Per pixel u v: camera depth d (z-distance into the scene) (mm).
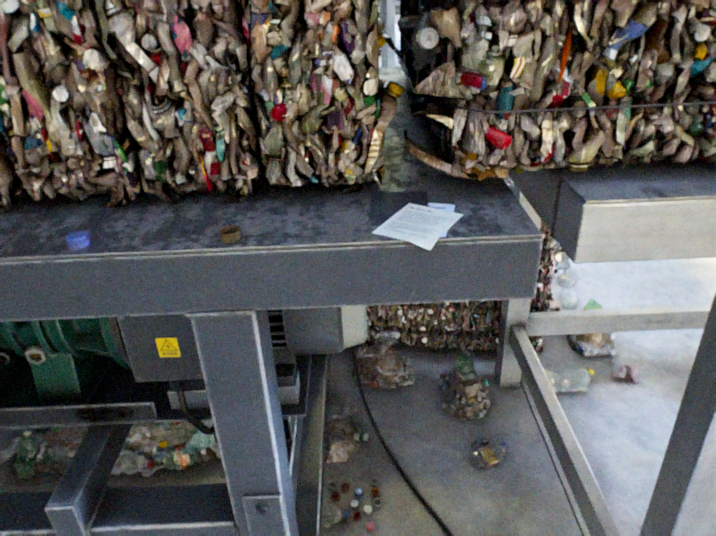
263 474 1017
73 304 835
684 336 2990
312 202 933
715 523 1190
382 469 2296
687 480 1137
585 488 1750
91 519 1092
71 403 1225
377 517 2101
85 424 1218
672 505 1198
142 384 1324
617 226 847
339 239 808
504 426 2477
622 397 2606
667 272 3572
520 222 835
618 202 833
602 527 1631
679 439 1160
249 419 952
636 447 2346
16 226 893
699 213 840
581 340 2942
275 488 1035
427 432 2463
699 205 834
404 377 2728
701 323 2594
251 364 896
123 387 1317
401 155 1131
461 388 2568
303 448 2041
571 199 872
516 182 1166
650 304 3265
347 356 2950
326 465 2325
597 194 852
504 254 810
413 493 2188
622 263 3694
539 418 2511
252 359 891
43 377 1225
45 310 839
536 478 2228
